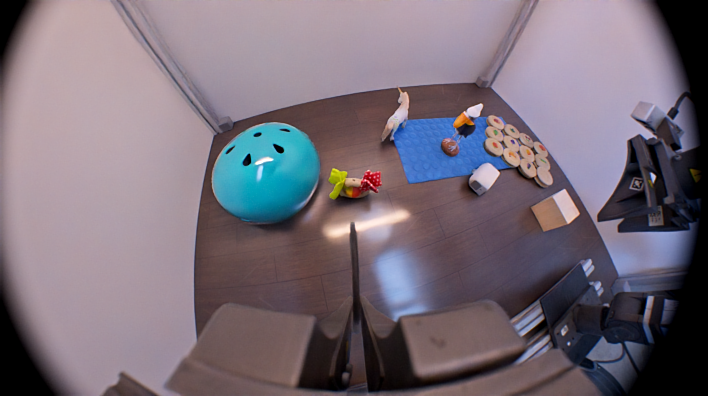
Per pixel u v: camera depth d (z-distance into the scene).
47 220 0.081
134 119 0.239
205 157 0.484
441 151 0.451
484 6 0.350
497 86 0.584
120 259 0.171
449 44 0.470
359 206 0.394
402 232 0.359
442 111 0.537
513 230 0.330
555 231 0.309
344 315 0.073
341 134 0.503
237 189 0.269
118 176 0.199
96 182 0.157
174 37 0.283
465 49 0.489
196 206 0.403
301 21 0.358
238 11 0.295
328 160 0.461
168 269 0.261
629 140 0.087
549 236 0.306
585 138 0.299
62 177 0.106
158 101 0.305
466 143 0.461
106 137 0.179
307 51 0.433
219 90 0.454
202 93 0.440
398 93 0.590
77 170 0.128
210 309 0.288
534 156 0.409
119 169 0.202
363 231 0.366
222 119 0.534
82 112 0.135
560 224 0.268
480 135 0.474
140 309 0.172
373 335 0.051
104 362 0.084
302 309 0.294
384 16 0.380
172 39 0.285
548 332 0.188
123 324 0.135
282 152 0.324
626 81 0.155
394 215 0.379
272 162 0.291
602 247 0.253
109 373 0.082
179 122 0.380
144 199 0.248
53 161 0.095
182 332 0.230
